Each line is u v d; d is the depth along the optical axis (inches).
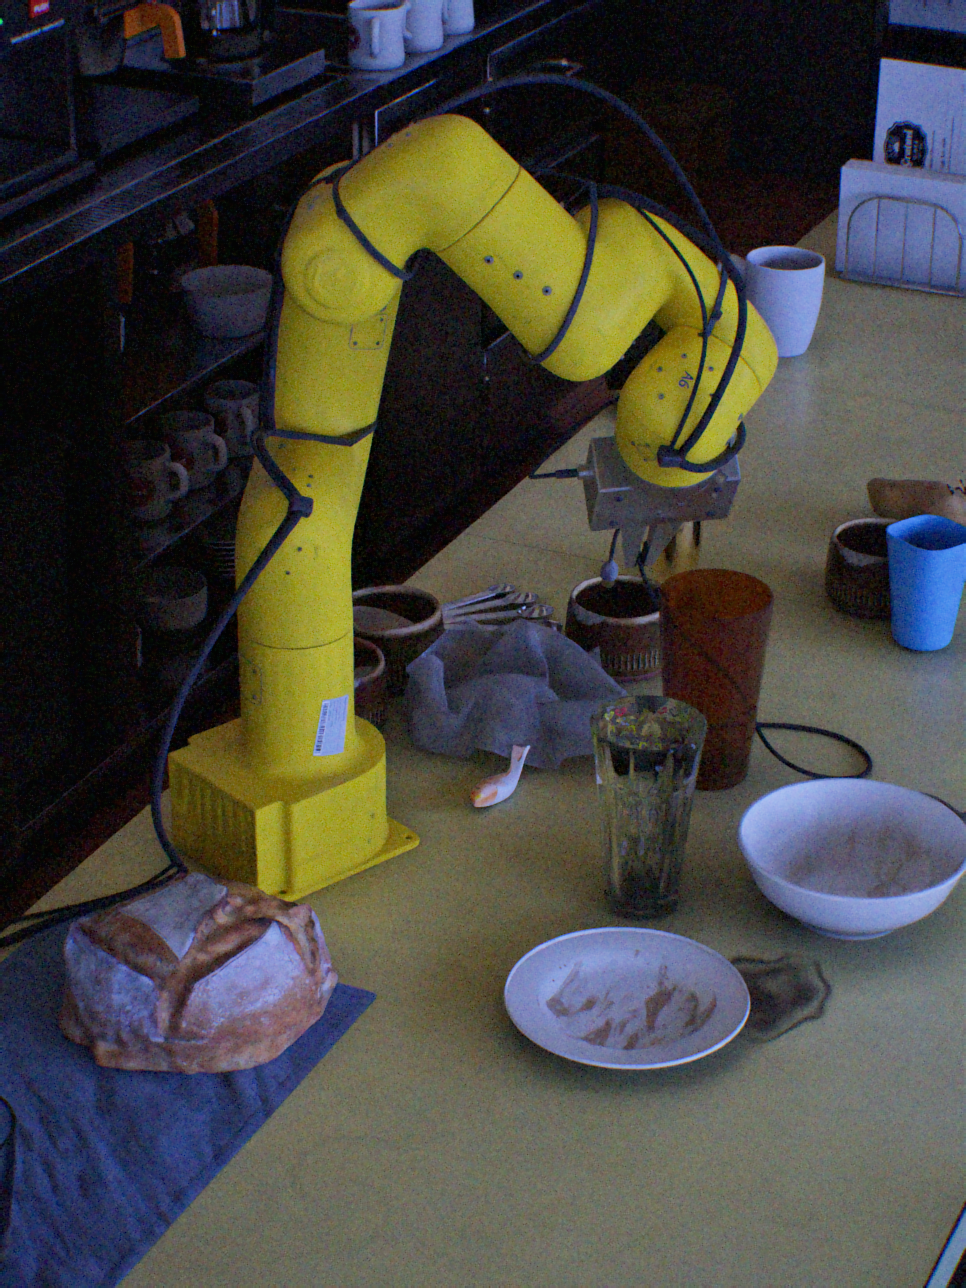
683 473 69.73
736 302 68.92
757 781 79.22
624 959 69.80
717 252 66.93
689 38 257.77
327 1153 63.09
